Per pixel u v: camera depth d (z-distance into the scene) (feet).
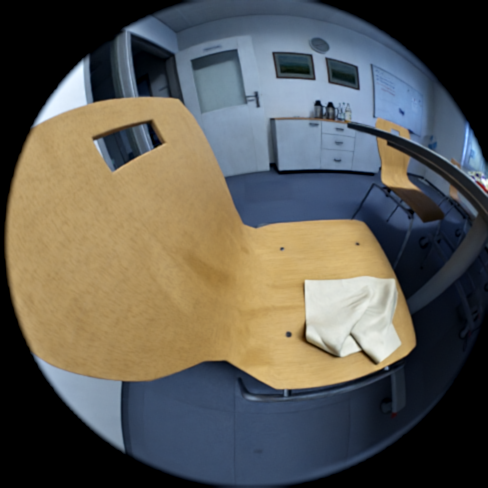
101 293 0.206
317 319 0.744
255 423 0.967
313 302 0.841
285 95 4.337
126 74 1.014
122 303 0.252
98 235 0.228
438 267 1.736
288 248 1.187
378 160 4.708
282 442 0.654
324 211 3.843
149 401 1.073
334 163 5.231
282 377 0.560
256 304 0.870
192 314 0.475
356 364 0.503
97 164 0.217
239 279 0.899
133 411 0.795
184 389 1.365
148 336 0.285
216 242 0.767
